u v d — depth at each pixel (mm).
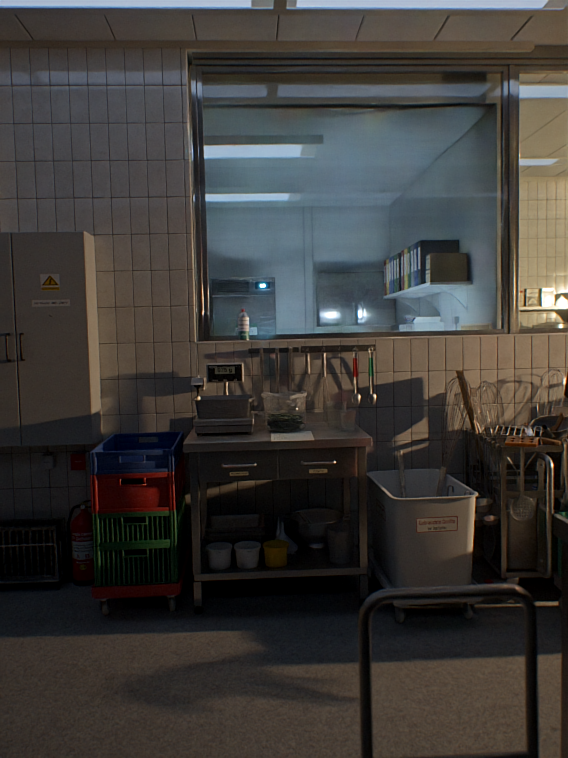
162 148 3591
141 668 2637
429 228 5349
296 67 3685
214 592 3408
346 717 2266
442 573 2956
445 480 3368
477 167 4204
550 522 3012
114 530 3306
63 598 3375
